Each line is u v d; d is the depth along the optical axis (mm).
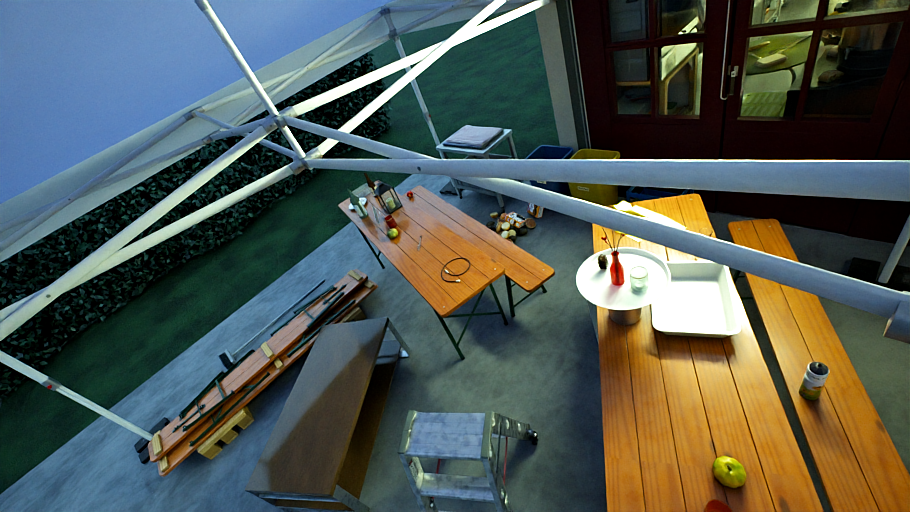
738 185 479
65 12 1489
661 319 1754
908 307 448
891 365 1981
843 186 405
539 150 3838
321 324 3570
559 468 2162
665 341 1679
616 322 1823
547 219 3832
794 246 2670
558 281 3183
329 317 3567
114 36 1741
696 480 1289
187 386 3864
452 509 2198
